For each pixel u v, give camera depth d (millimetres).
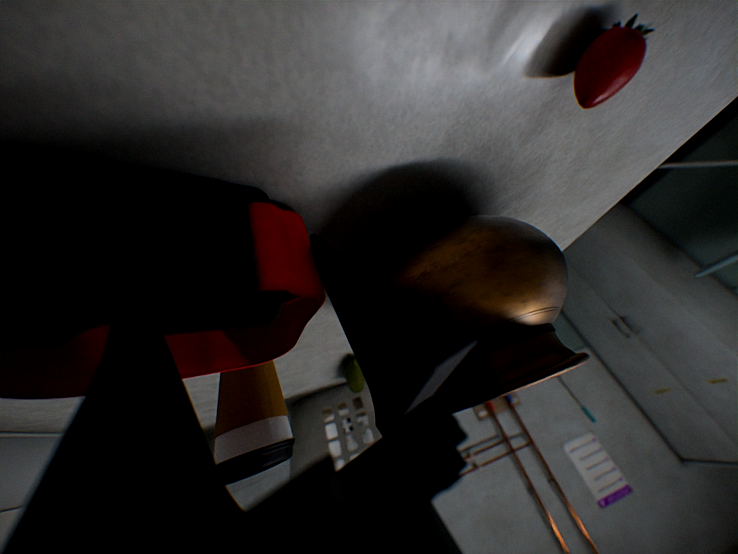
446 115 117
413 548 66
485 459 1883
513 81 114
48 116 76
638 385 2083
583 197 223
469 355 133
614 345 2180
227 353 163
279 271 96
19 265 61
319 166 118
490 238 127
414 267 133
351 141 113
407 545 66
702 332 1656
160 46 72
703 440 1785
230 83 84
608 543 1669
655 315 1864
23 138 79
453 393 136
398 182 141
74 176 81
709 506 1795
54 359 123
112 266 70
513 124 134
